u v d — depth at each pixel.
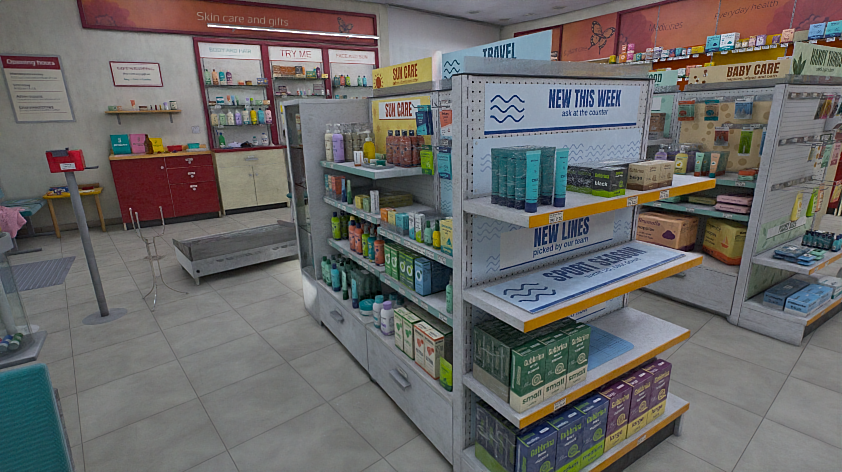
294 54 6.276
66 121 5.100
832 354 2.256
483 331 1.289
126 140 5.331
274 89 6.242
